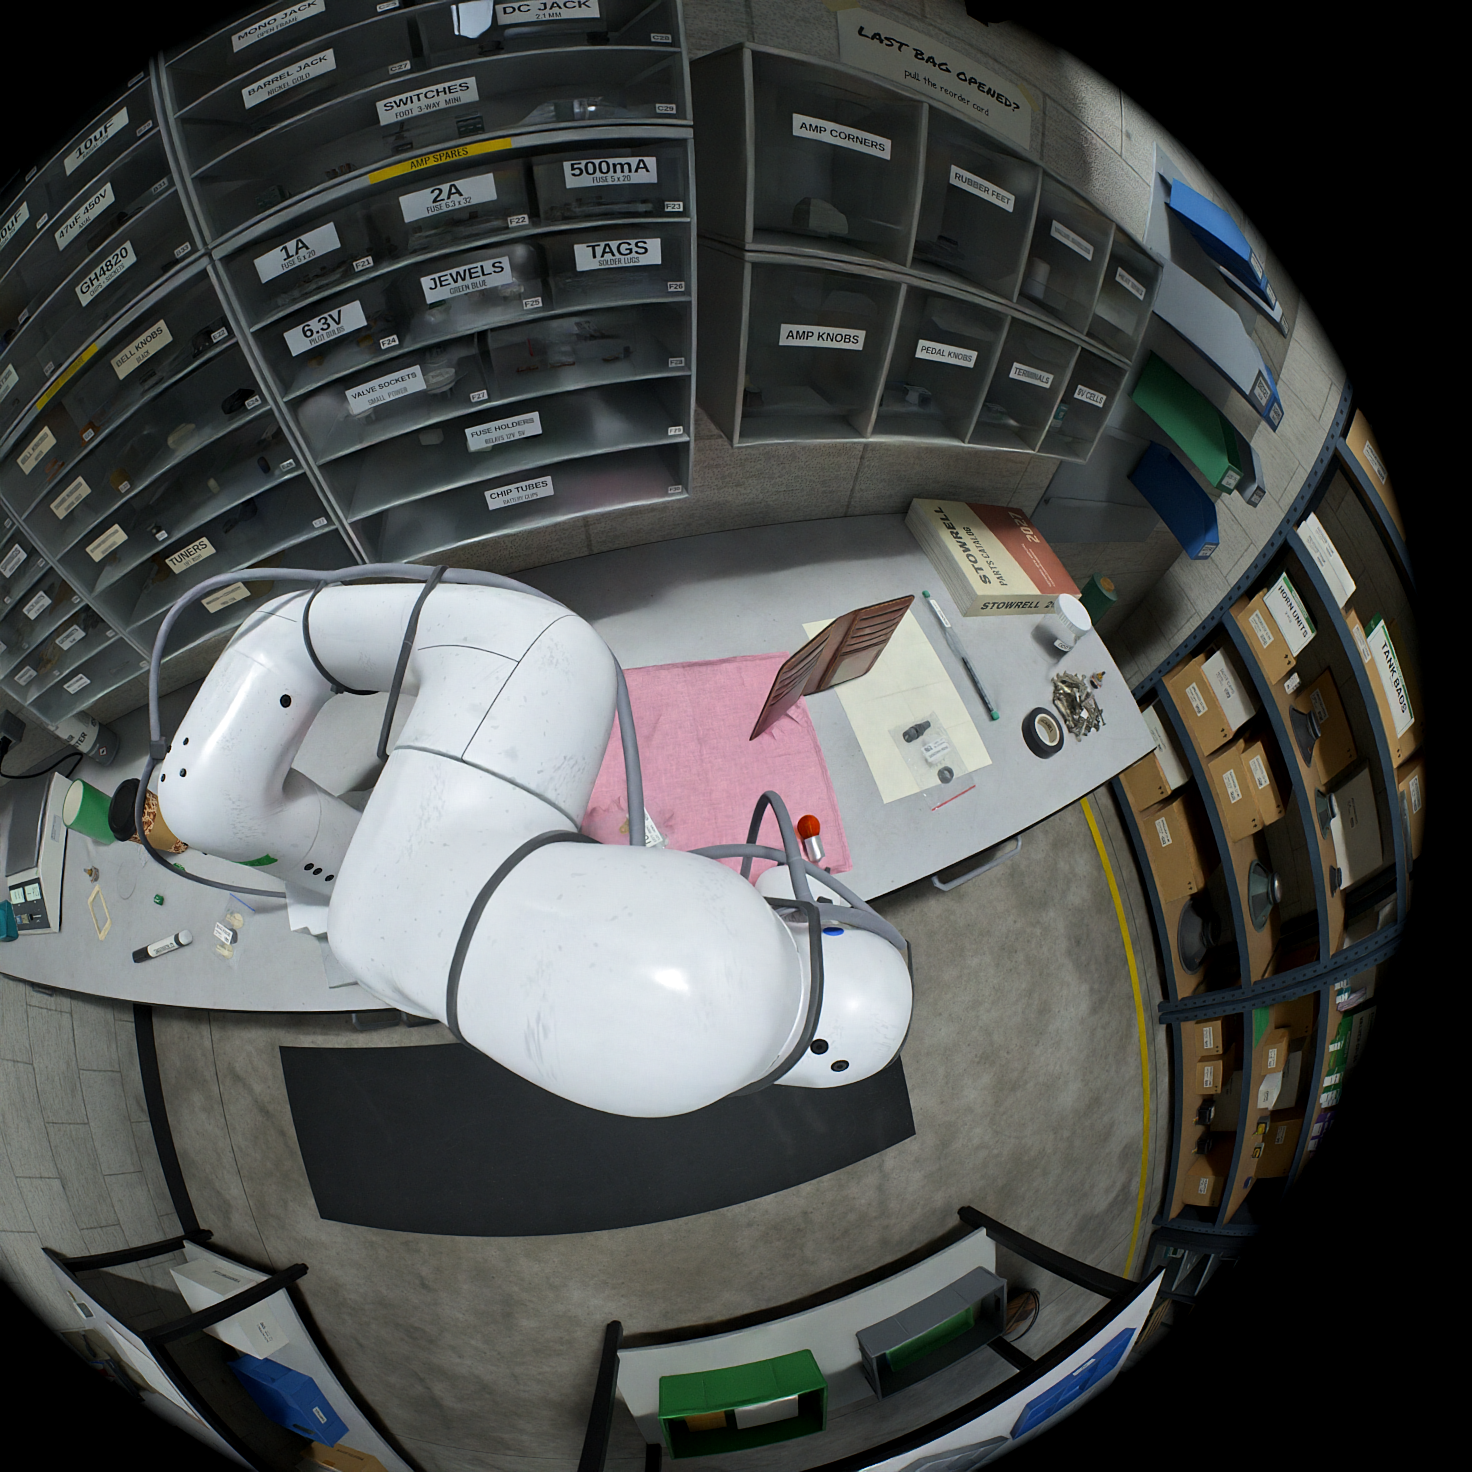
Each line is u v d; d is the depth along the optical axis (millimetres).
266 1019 1152
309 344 220
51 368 108
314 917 371
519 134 133
